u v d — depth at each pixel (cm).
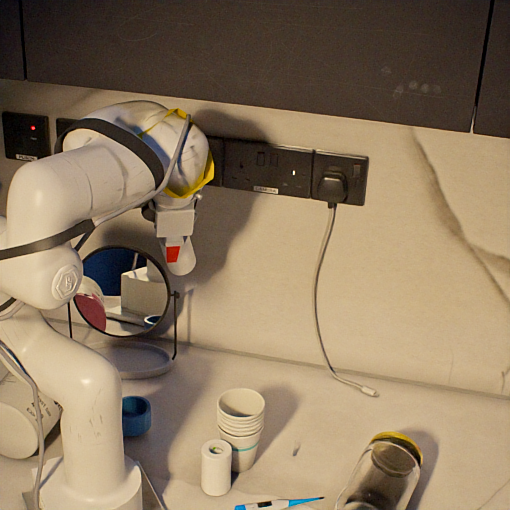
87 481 112.2
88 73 100.5
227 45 95.1
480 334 145.6
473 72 90.3
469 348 147.5
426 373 151.9
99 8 96.4
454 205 135.6
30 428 127.5
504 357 146.7
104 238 153.8
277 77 95.6
